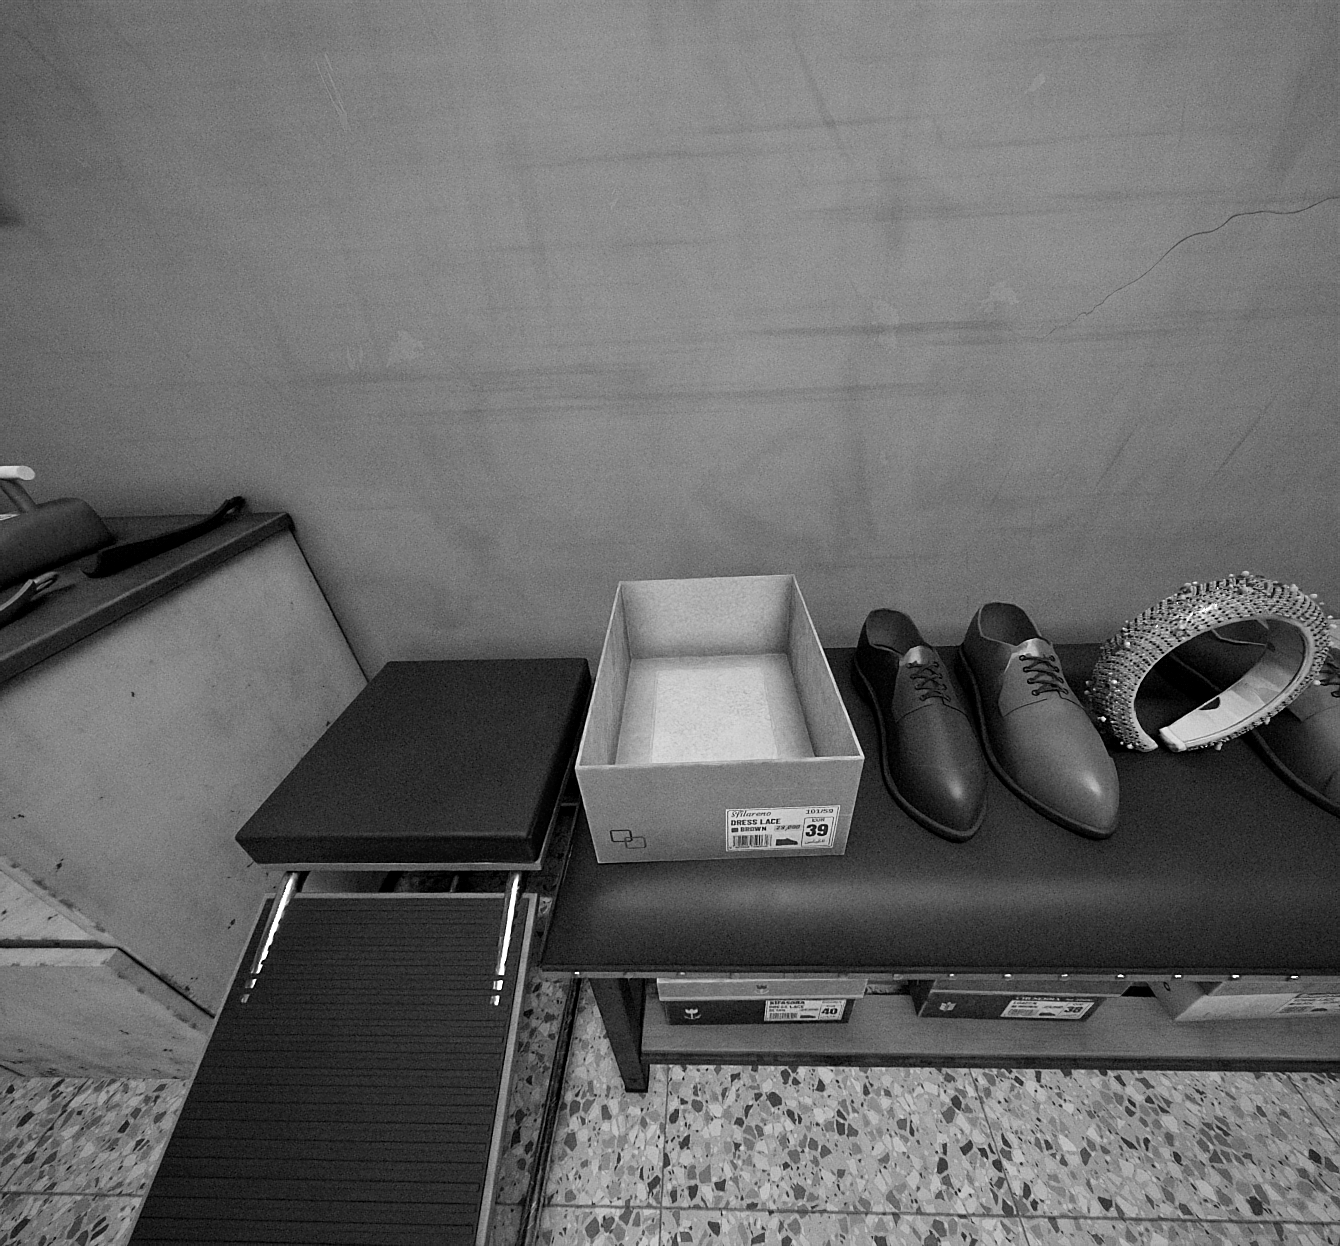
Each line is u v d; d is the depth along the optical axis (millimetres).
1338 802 455
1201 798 476
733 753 538
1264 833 445
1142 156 469
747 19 427
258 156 481
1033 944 410
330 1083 459
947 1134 619
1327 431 596
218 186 494
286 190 495
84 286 542
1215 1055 580
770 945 418
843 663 672
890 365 568
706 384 582
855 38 432
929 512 661
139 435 627
